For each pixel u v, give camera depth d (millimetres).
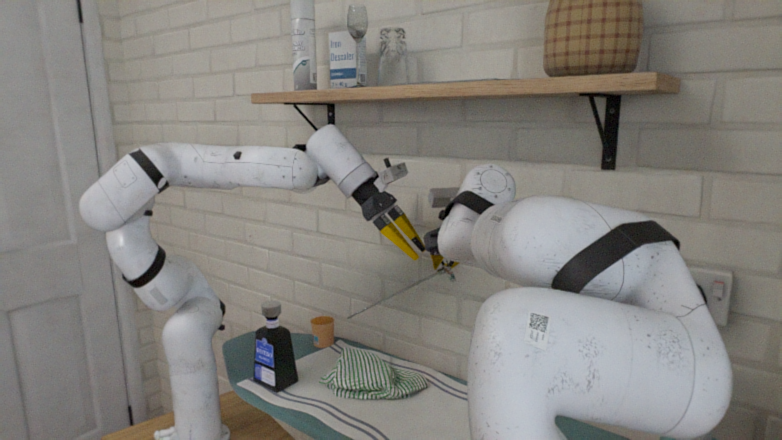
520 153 1001
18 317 1749
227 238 1685
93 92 1831
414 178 1170
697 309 358
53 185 1783
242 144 1546
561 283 407
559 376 316
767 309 792
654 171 861
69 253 1844
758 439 831
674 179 841
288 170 901
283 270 1524
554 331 321
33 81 1699
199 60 1611
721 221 813
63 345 1868
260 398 1040
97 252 1918
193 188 1763
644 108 851
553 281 415
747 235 793
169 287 1035
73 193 1830
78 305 1899
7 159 1668
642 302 403
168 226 1914
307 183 926
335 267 1384
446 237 675
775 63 737
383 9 1146
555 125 951
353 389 1033
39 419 1836
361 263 1320
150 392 2150
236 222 1636
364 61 1124
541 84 780
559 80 762
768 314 792
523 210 422
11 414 1761
